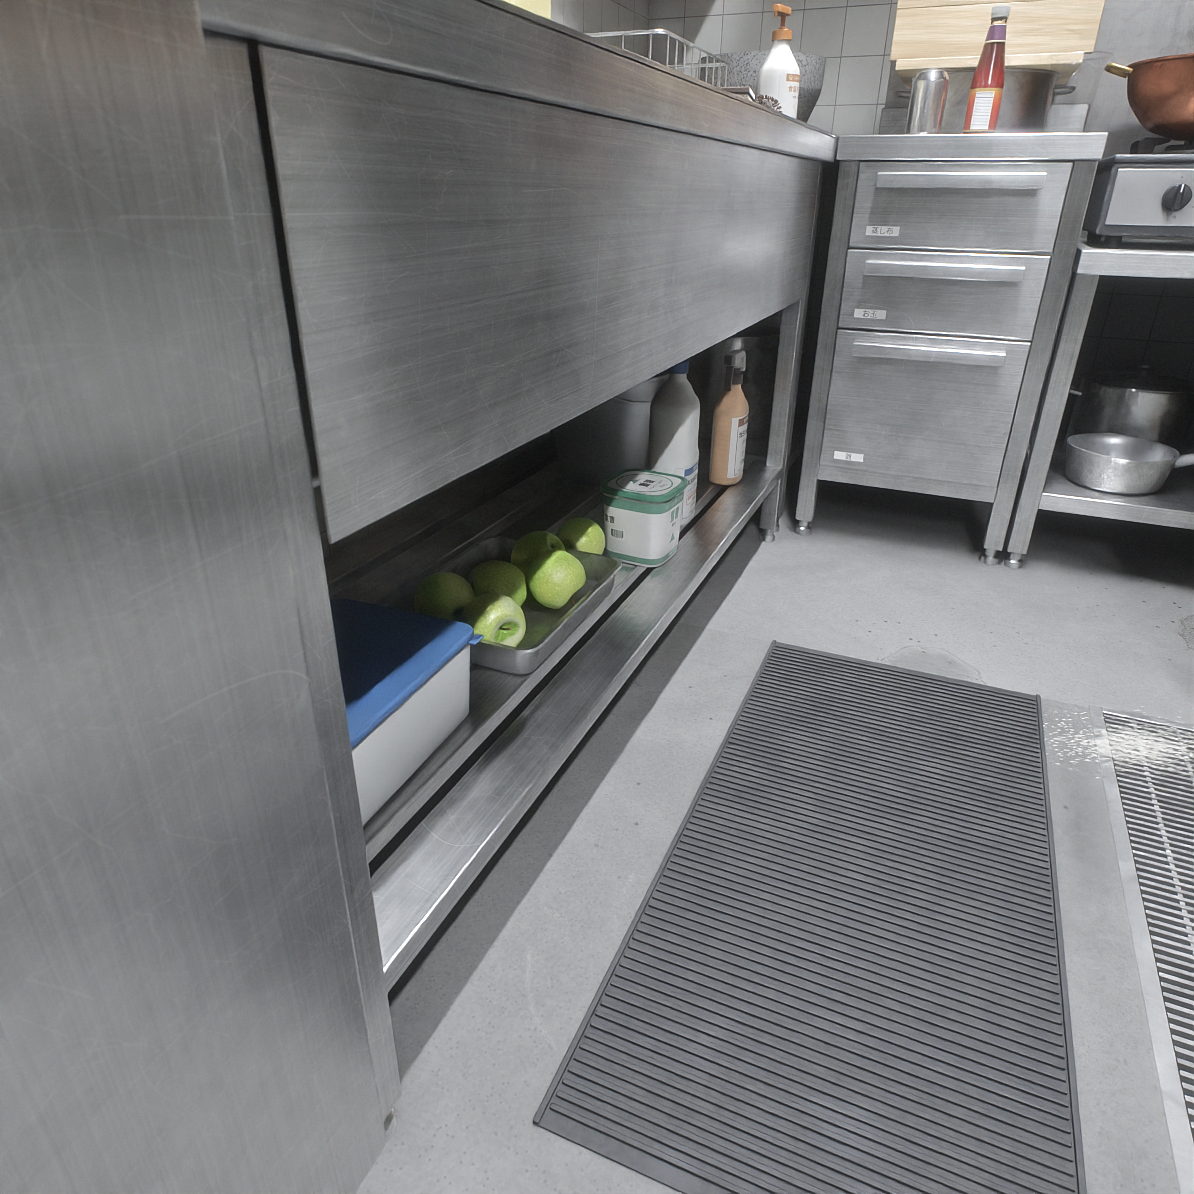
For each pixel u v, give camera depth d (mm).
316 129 392
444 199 494
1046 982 811
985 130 1544
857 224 1567
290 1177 464
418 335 495
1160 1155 667
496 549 1267
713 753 1140
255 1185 435
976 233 1496
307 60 380
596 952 839
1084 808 1047
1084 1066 735
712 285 1028
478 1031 758
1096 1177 652
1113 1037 761
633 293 795
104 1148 336
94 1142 331
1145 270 1413
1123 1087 718
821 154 1417
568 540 1235
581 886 918
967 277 1500
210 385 315
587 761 1120
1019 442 1621
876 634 1456
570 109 615
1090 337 1994
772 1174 647
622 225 741
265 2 335
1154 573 1710
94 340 269
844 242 1604
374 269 448
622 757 1129
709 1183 642
